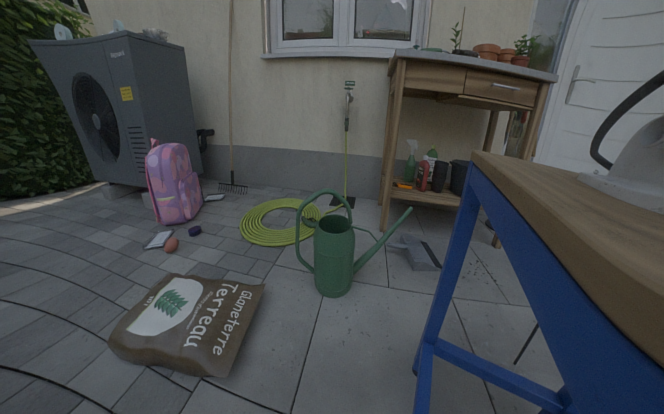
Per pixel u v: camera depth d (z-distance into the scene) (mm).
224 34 1386
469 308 705
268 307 674
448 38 1151
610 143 1230
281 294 730
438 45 1178
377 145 1482
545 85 751
